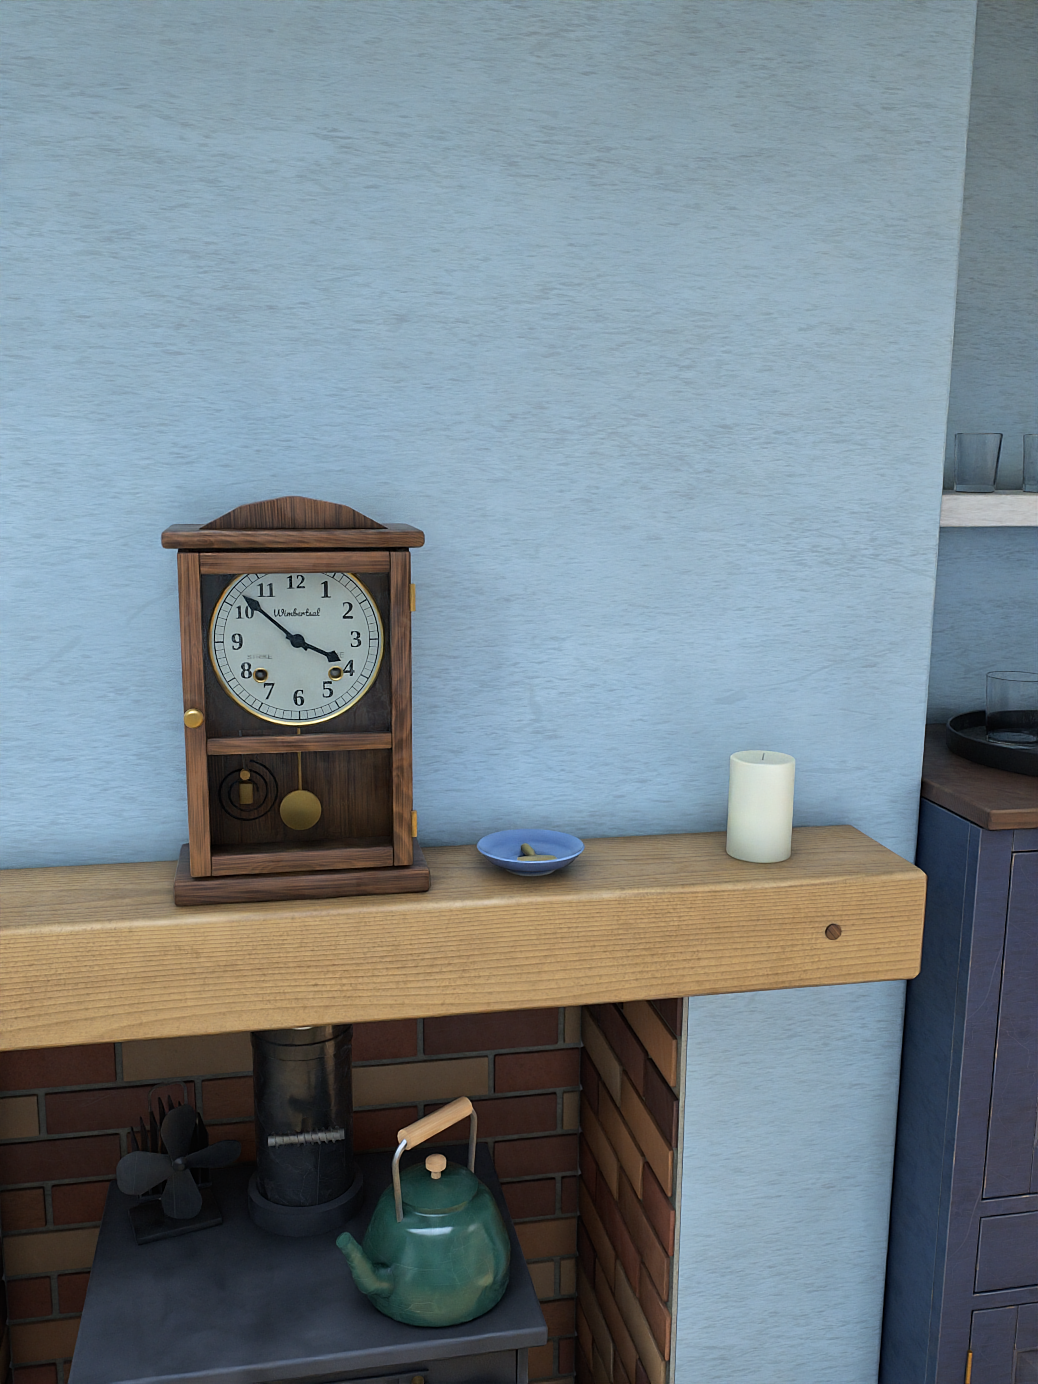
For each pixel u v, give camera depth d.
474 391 1.320
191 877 1.211
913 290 1.394
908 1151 1.579
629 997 1.284
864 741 1.487
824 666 1.458
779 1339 1.625
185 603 1.149
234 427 1.280
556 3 1.263
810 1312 1.626
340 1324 1.392
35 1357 1.903
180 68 1.208
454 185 1.277
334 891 1.229
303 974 1.210
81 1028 1.178
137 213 1.224
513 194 1.290
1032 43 1.674
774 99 1.324
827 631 1.451
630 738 1.428
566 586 1.379
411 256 1.282
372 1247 1.414
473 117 1.268
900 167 1.364
